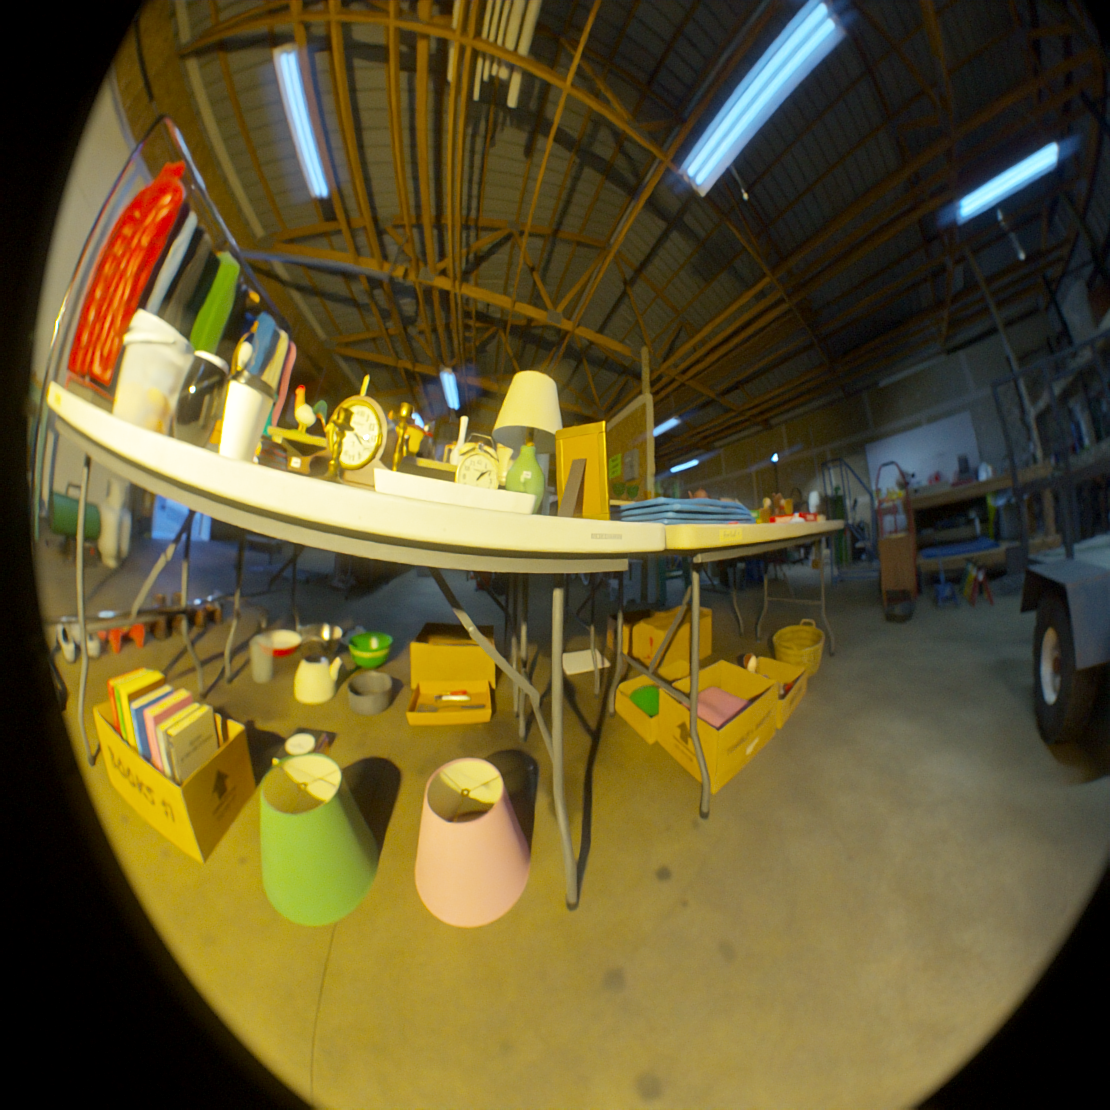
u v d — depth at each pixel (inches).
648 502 26.46
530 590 137.70
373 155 66.64
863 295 130.65
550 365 341.63
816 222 116.26
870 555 136.13
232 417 5.85
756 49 65.18
